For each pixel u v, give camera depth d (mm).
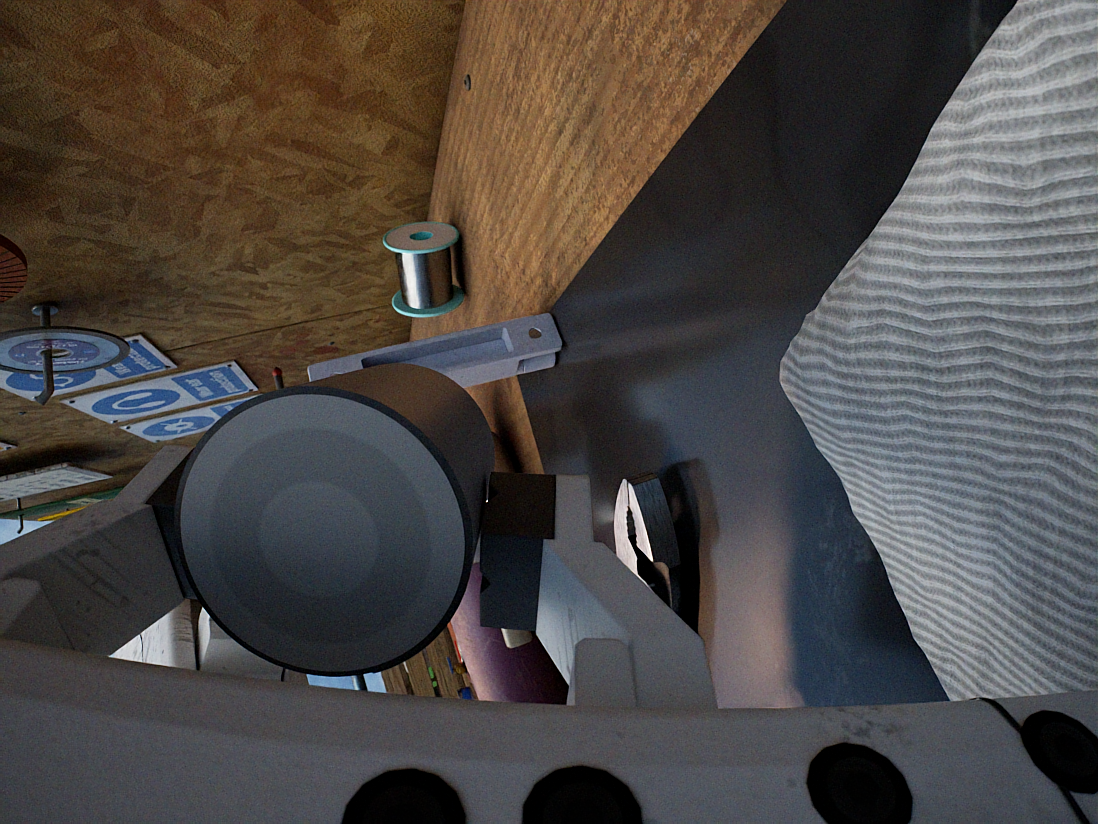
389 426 68
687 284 163
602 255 207
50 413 666
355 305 658
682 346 173
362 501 69
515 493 87
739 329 147
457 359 260
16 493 865
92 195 336
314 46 289
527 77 237
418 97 356
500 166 295
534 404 325
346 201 448
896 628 118
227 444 67
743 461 158
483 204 338
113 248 398
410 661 1560
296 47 285
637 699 57
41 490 896
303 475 68
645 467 215
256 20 259
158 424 848
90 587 70
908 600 109
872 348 88
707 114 137
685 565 203
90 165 310
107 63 249
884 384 90
